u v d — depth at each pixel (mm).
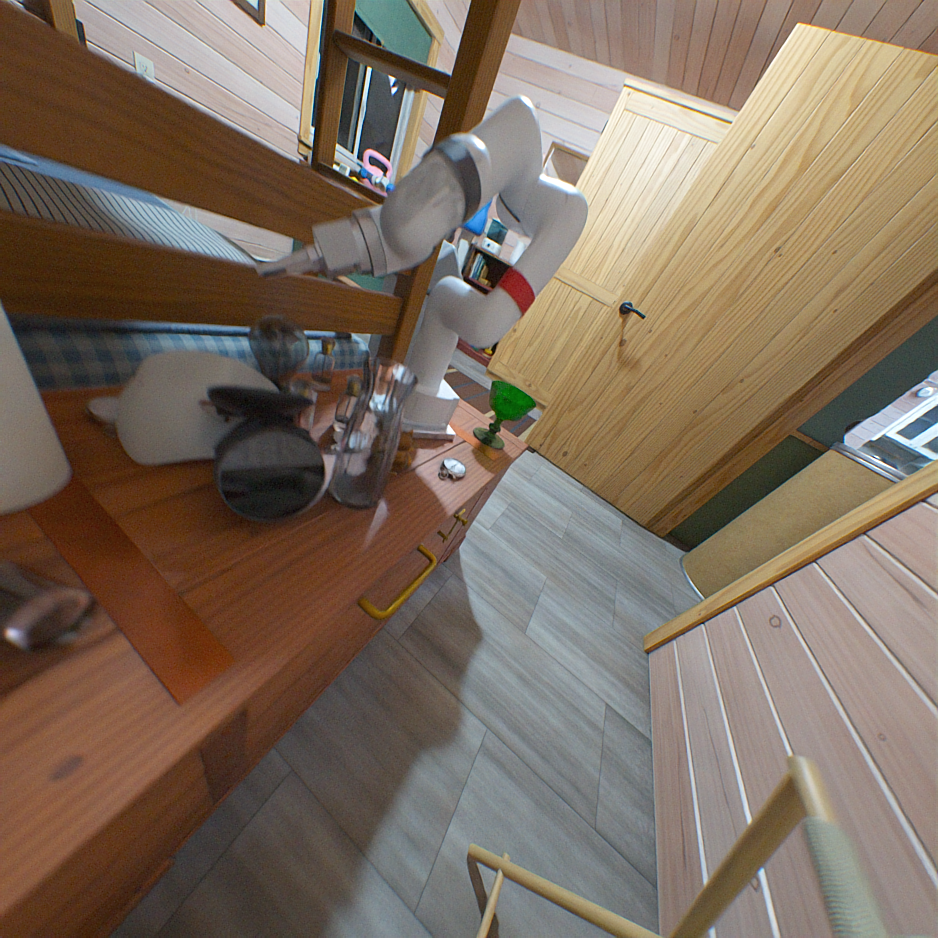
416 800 604
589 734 841
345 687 693
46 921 228
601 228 2287
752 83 1947
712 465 1713
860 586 691
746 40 1738
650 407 1736
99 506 308
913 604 593
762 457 1702
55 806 181
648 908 627
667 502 1847
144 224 635
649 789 799
